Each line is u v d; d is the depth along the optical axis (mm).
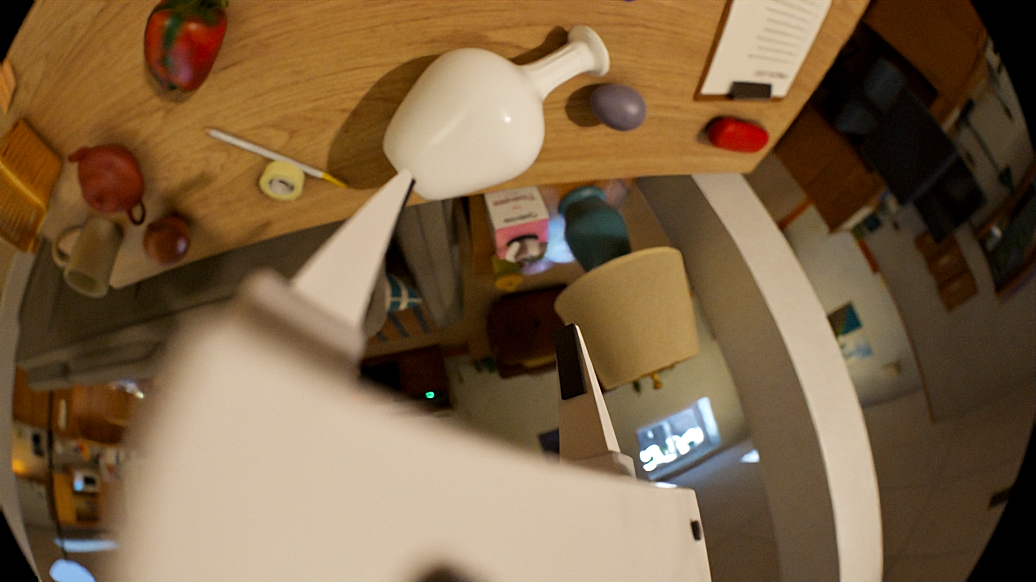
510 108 221
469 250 1976
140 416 2230
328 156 336
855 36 750
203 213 327
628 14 253
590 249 685
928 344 919
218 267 461
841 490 305
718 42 283
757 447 502
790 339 437
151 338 455
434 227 723
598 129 405
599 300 570
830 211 1271
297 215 401
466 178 259
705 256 618
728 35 271
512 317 2548
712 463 3065
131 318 401
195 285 444
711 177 605
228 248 403
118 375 430
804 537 340
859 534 255
